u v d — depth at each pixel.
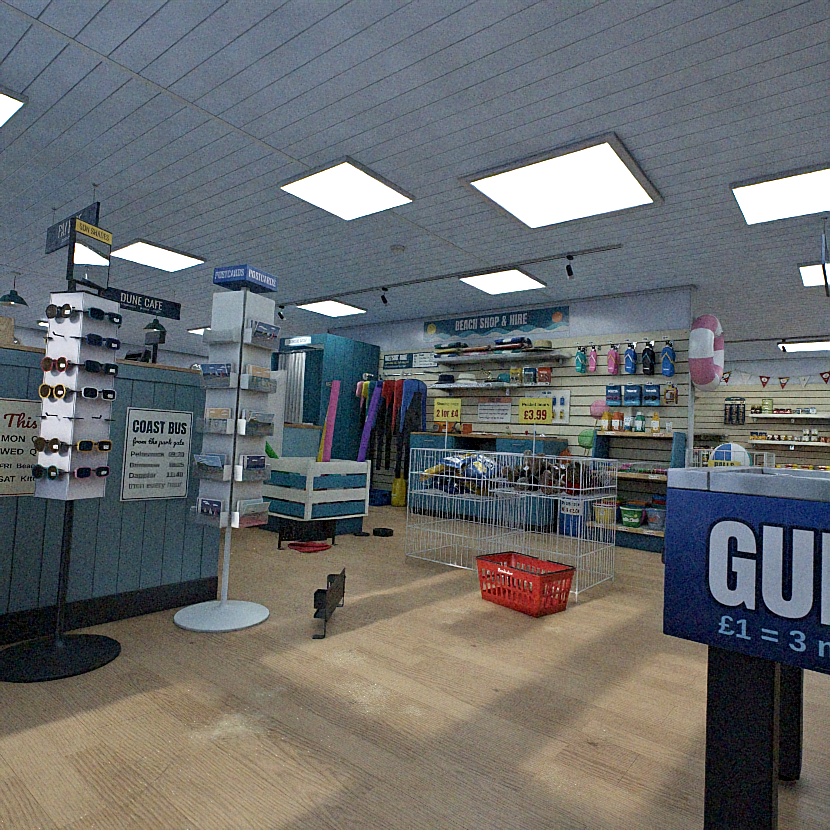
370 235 4.153
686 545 0.982
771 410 8.256
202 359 11.695
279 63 2.264
